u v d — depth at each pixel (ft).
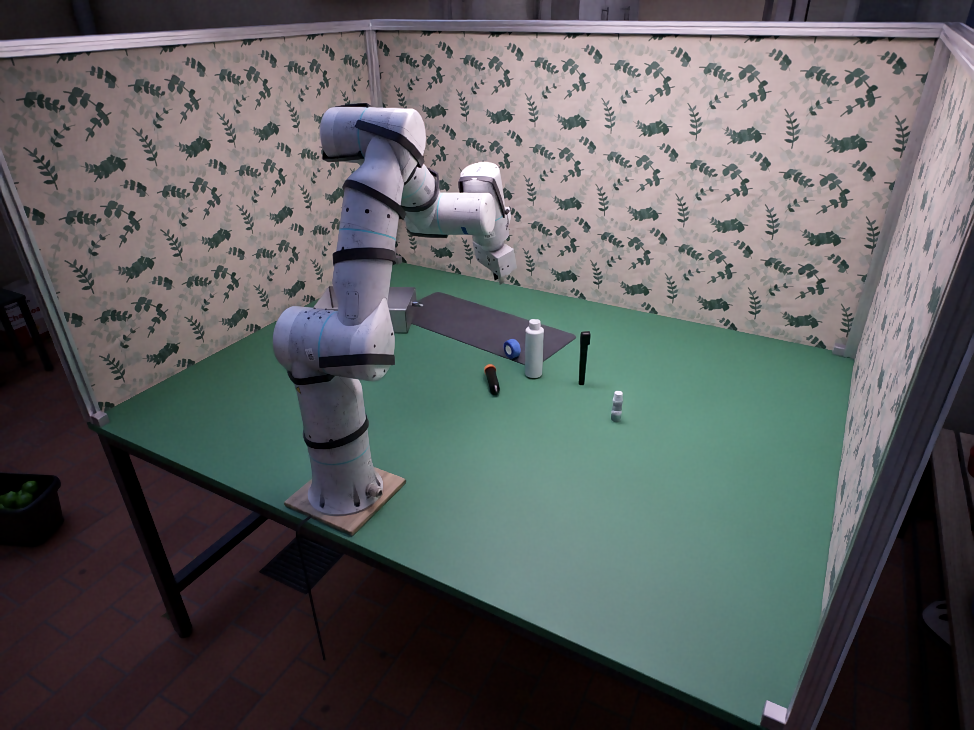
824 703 2.827
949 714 5.943
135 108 5.140
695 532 4.201
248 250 6.470
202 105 5.649
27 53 4.322
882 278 5.426
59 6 12.054
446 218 4.977
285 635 6.765
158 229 5.560
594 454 4.925
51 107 4.612
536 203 7.171
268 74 6.182
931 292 2.825
